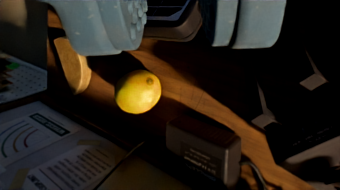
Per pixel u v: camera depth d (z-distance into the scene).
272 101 0.423
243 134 0.453
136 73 0.516
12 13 1.176
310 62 0.305
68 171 0.525
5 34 1.221
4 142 0.608
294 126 0.318
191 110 0.511
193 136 0.448
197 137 0.444
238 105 0.456
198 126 0.471
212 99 0.484
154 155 0.554
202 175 0.440
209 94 0.487
